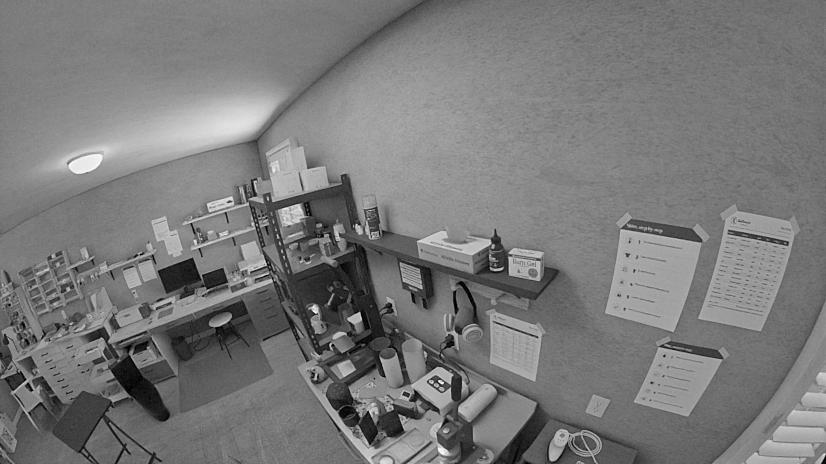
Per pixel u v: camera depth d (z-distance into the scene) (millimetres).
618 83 428
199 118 1410
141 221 2273
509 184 743
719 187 310
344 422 888
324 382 1169
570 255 653
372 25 869
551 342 763
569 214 627
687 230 391
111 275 1978
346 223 1642
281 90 1452
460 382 618
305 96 1620
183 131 1542
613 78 432
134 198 2179
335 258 1424
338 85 1270
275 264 1456
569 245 649
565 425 731
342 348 1179
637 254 503
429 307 1233
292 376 2254
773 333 184
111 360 1536
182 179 2604
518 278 691
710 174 322
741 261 281
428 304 1231
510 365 930
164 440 1193
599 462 523
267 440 1490
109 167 1417
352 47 1060
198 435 1381
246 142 3108
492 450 715
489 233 851
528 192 704
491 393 919
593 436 632
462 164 851
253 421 1664
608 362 607
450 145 863
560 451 600
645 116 408
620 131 465
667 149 391
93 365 1349
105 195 1877
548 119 593
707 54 237
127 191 2099
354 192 1449
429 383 1013
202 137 1980
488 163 776
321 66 1223
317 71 1286
